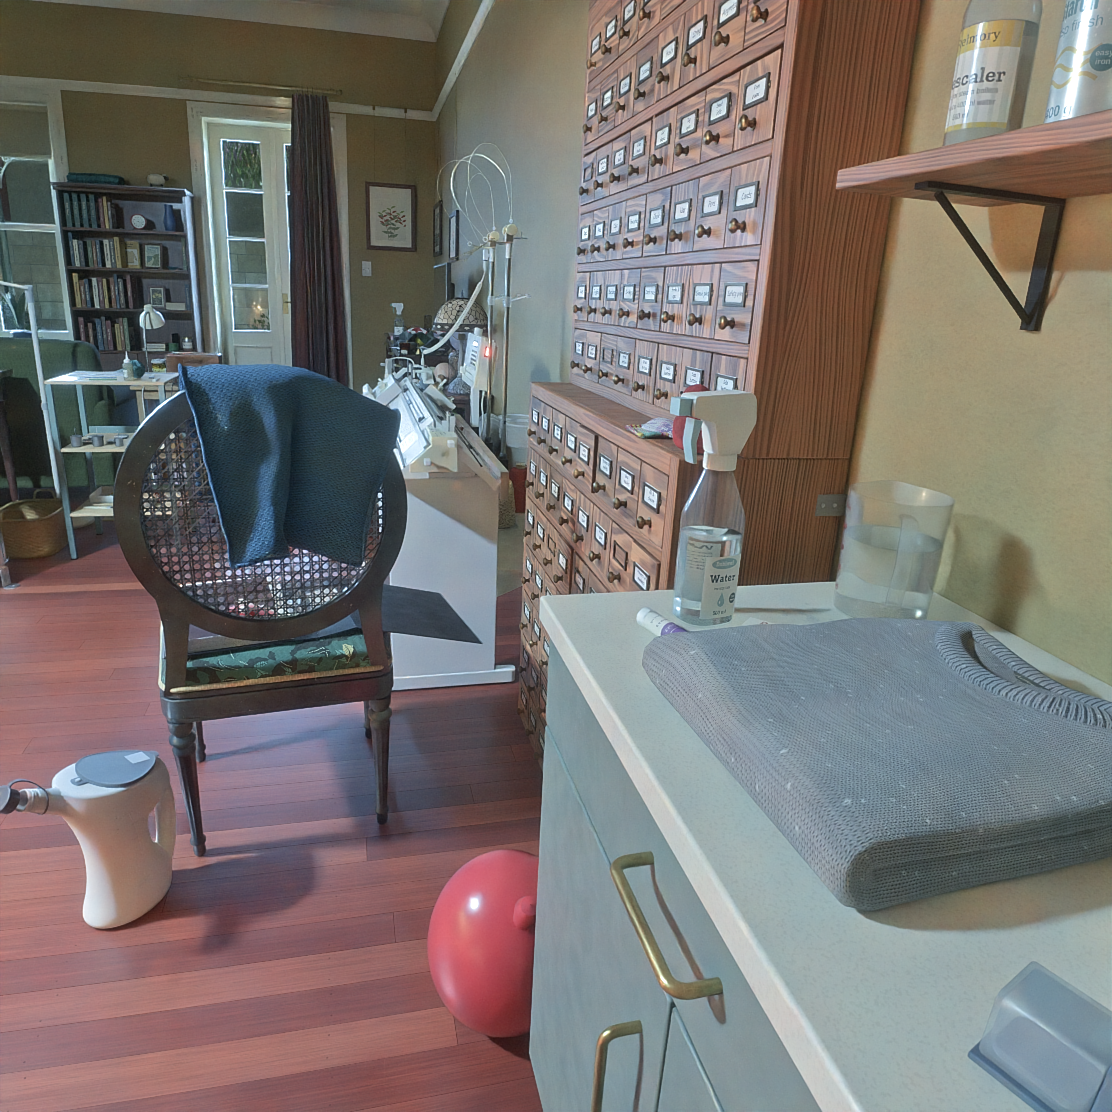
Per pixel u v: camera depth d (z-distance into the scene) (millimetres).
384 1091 1114
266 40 5756
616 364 1566
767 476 1081
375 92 6053
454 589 2198
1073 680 730
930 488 957
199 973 1290
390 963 1336
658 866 572
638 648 755
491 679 2317
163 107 5730
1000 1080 329
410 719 2116
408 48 6009
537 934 1007
